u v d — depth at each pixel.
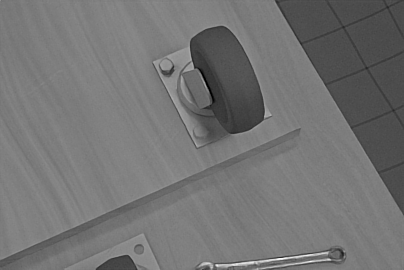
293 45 0.976
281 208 0.902
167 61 0.938
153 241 0.892
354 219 0.896
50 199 0.892
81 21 0.972
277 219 0.898
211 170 0.910
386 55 1.360
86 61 0.952
